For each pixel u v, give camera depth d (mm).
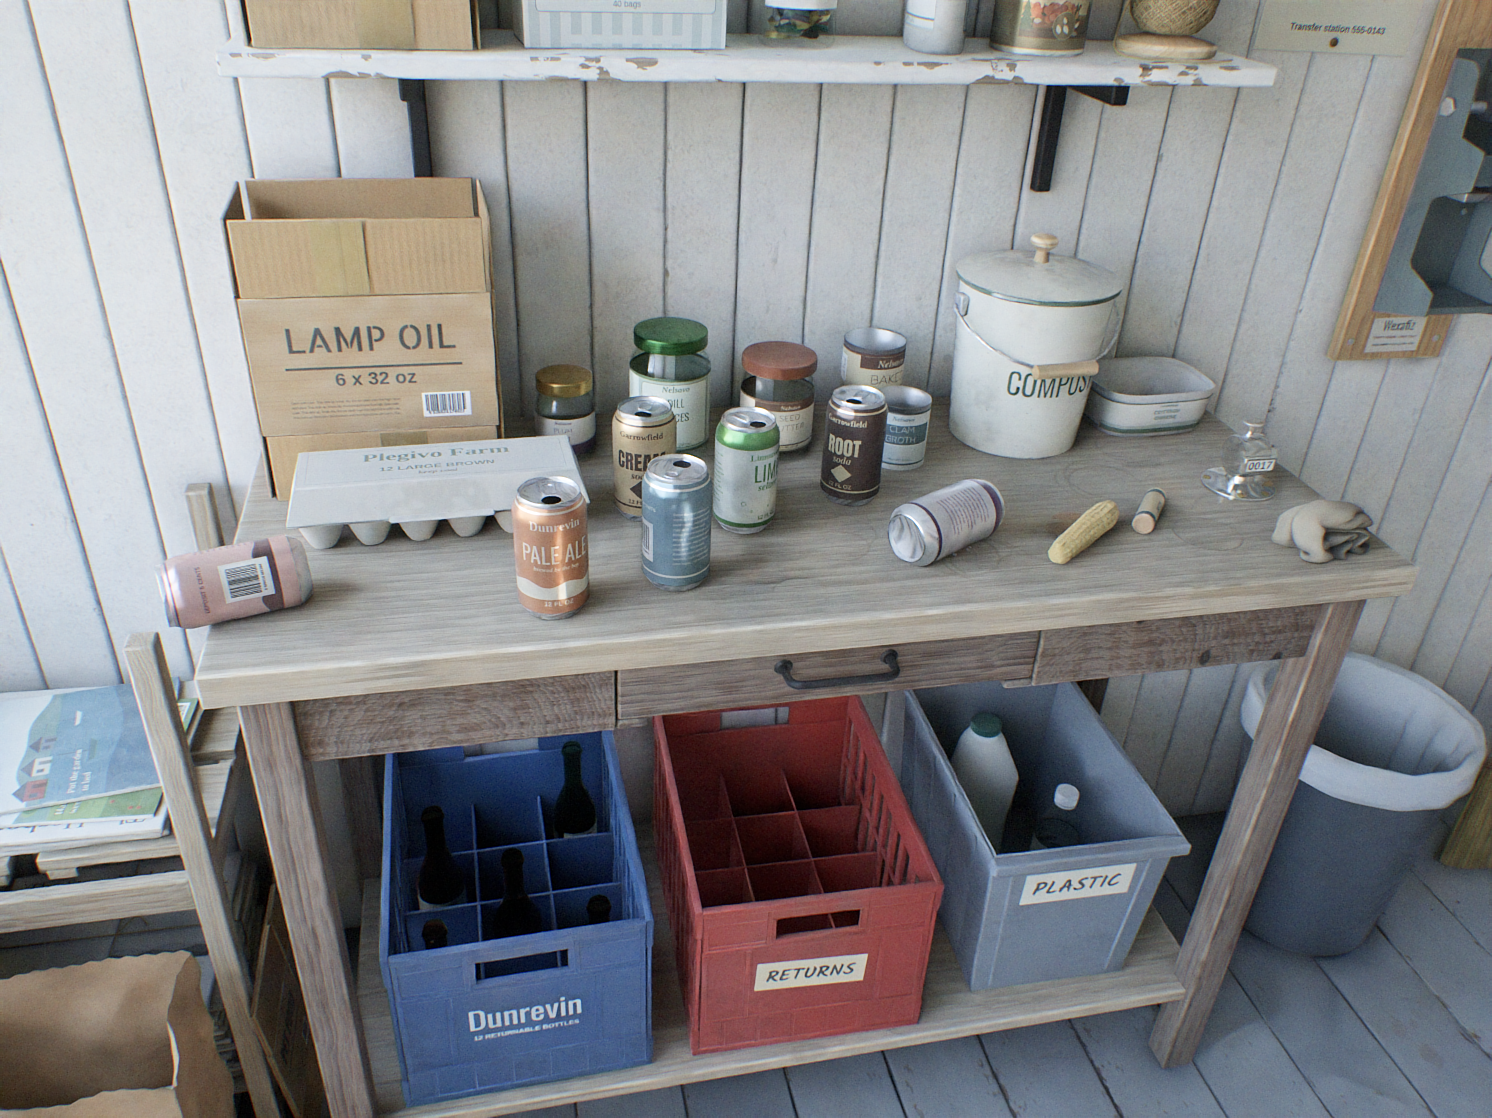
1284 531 1244
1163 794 2097
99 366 1318
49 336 1290
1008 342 1334
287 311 1143
